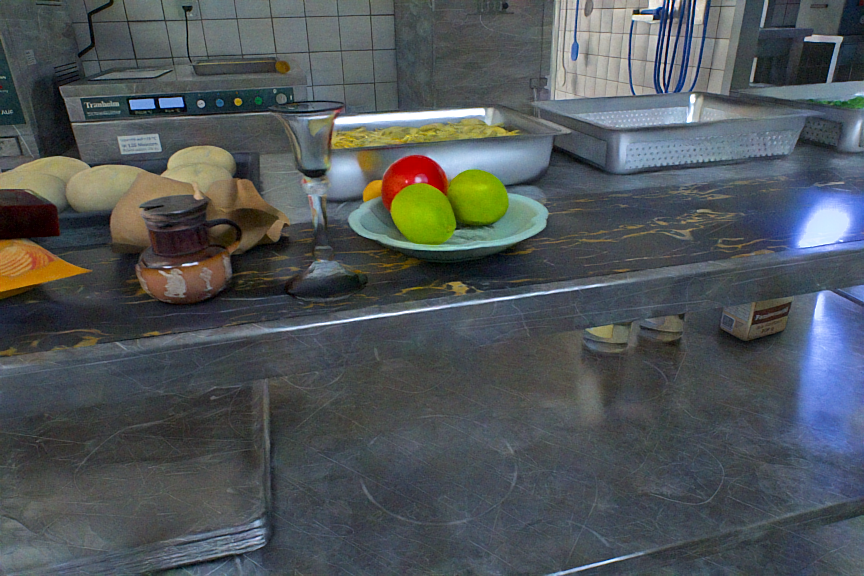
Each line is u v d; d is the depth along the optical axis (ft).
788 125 2.603
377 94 9.779
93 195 2.087
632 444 2.748
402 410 3.022
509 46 7.361
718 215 2.020
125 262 1.753
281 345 1.384
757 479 2.528
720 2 10.139
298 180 2.582
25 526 2.230
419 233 1.625
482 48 7.288
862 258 1.754
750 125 2.551
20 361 1.260
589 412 2.973
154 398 2.944
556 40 15.919
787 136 2.635
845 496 2.430
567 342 3.598
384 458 2.700
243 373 1.388
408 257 1.738
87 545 2.143
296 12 8.992
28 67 6.432
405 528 2.331
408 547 2.248
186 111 6.760
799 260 1.693
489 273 1.619
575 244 1.803
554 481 2.545
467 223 1.827
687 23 10.600
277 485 2.560
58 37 7.504
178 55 8.823
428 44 7.365
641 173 2.558
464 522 2.352
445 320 1.471
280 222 1.880
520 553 2.212
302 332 1.384
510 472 2.600
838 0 13.338
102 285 1.605
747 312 3.483
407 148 2.207
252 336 1.356
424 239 1.635
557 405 3.032
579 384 3.195
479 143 2.271
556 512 2.388
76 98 6.435
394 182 1.772
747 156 2.634
